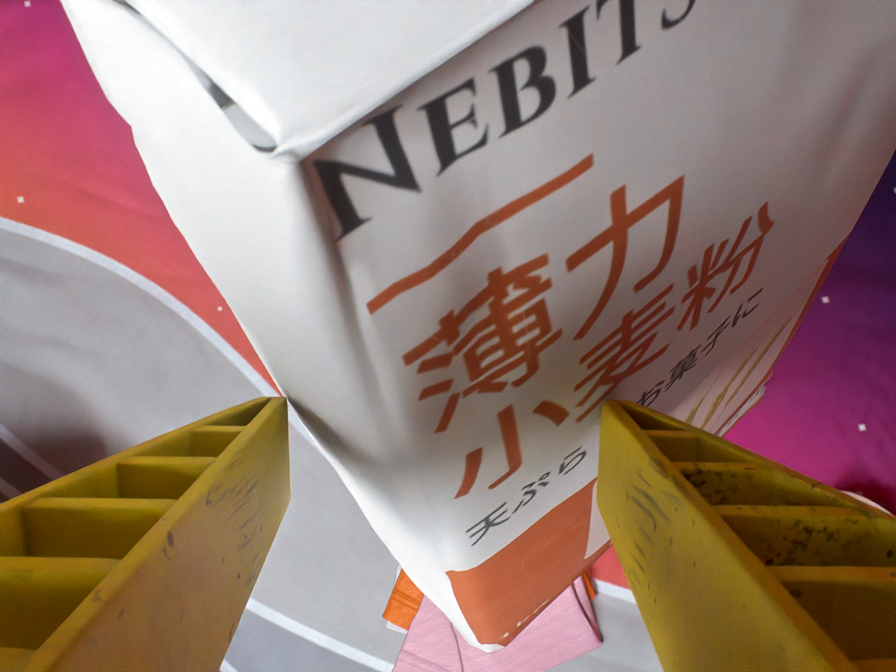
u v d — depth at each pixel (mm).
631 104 92
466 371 105
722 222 125
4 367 605
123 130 615
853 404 590
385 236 82
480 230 91
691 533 91
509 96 80
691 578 91
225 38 69
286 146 63
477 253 92
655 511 106
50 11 622
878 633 75
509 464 133
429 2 67
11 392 604
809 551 91
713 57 96
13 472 600
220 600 102
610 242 106
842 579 74
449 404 108
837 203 160
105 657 67
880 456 587
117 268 608
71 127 616
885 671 59
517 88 80
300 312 84
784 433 590
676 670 96
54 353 605
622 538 126
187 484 107
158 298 606
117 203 612
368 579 590
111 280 608
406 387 98
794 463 588
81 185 613
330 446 142
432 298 91
